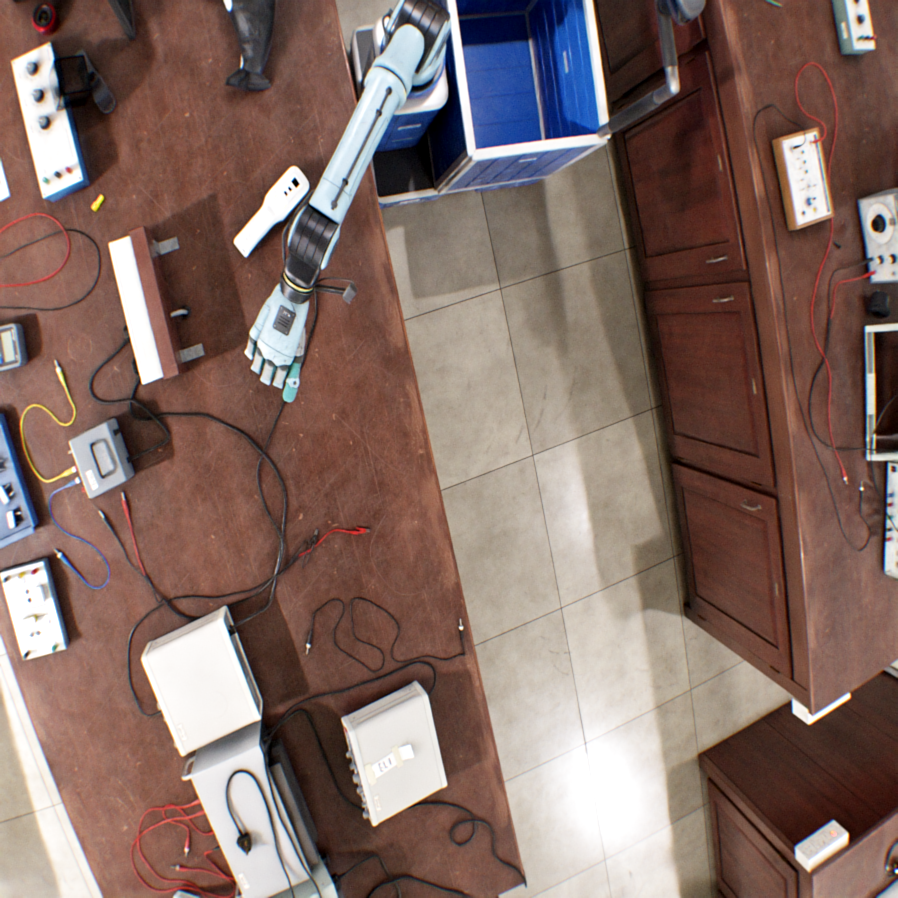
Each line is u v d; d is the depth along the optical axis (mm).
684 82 2060
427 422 2646
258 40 1475
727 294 2143
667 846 3170
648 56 2212
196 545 1640
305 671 1739
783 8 1822
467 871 1919
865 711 2944
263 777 1605
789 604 2200
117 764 1656
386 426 1711
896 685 3007
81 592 1589
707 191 2103
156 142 1507
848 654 2159
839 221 1947
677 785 3133
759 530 2268
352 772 1801
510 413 2716
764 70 1830
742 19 1797
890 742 2705
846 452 2050
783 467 2081
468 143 1877
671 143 2227
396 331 1688
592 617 2909
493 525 2757
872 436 1980
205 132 1530
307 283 1142
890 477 2084
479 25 2307
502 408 2706
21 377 1499
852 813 2462
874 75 1923
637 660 2989
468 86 2326
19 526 1532
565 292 2708
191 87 1509
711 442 2463
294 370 1234
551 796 2977
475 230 2598
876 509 2111
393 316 1682
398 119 1930
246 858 1620
